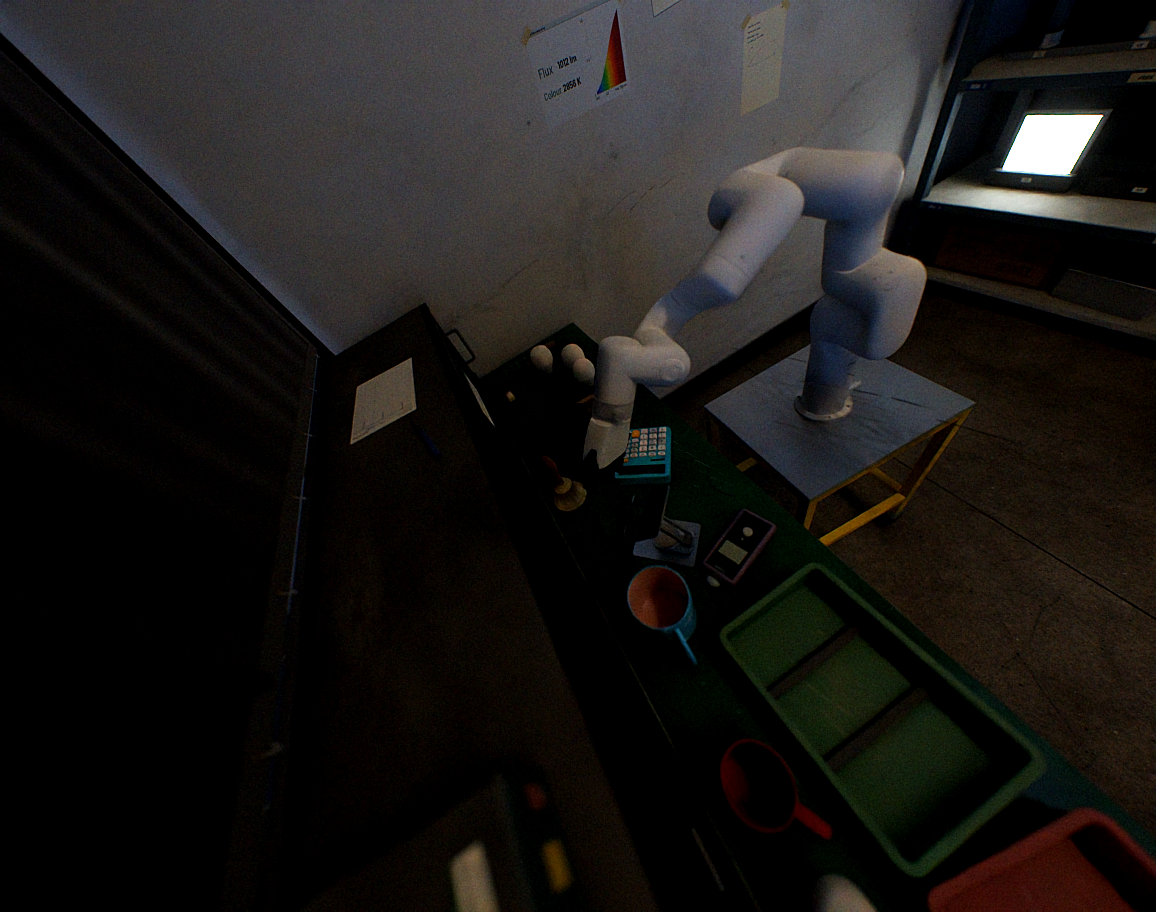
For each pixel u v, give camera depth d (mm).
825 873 435
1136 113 1318
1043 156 1382
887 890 414
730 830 480
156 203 702
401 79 829
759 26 1052
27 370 364
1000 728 423
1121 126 1358
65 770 249
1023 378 1431
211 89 731
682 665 605
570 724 329
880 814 445
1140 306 1283
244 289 822
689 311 662
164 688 315
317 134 827
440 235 1041
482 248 1105
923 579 1167
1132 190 1242
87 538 332
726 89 1118
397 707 390
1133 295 1285
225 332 686
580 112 1001
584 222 1182
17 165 485
